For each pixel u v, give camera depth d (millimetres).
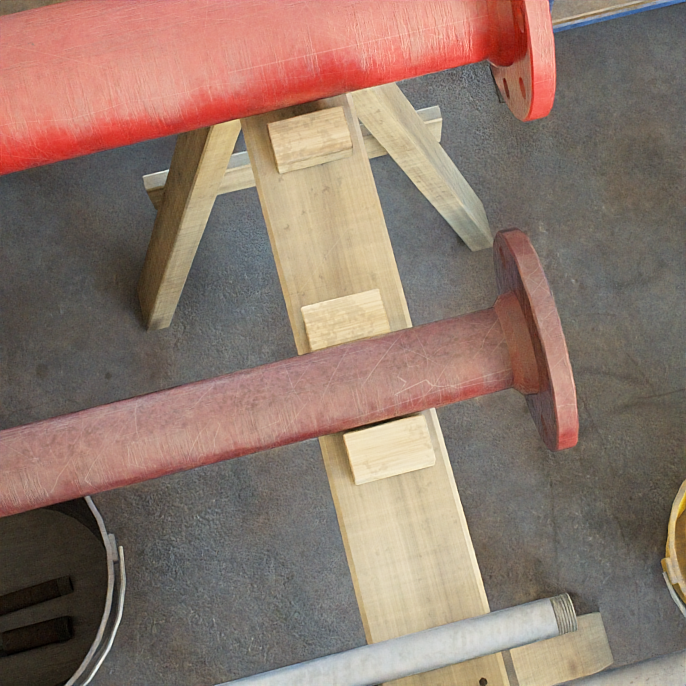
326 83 1093
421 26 1076
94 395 1824
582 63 1948
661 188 1897
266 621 1746
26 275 1868
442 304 1855
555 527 1775
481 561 1764
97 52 1054
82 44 1055
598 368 1831
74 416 1044
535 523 1777
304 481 1793
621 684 1005
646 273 1865
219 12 1062
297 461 1799
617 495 1786
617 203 1892
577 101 1932
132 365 1835
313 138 1128
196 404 1036
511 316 1046
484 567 1762
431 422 1089
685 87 1937
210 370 1832
